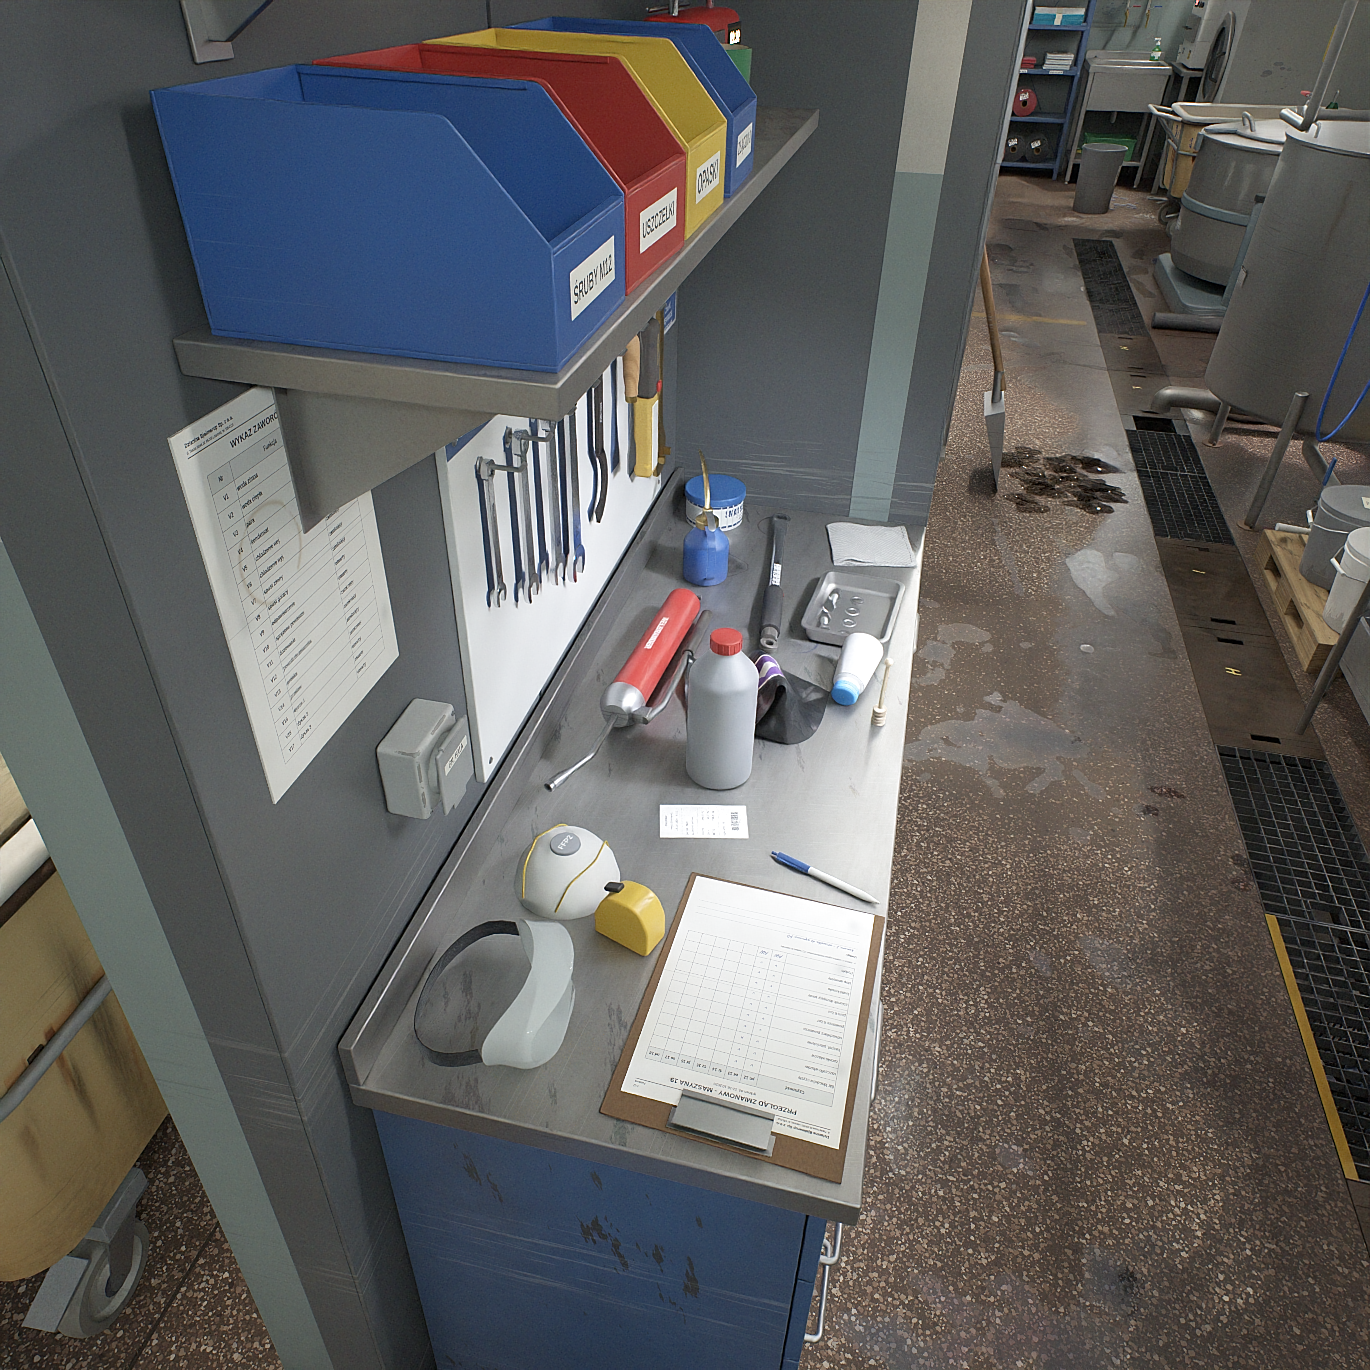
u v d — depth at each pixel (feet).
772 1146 3.113
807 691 4.953
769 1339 3.670
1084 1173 6.171
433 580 3.338
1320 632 10.422
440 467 3.226
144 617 2.060
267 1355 5.302
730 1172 3.060
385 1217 3.811
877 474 6.374
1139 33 30.050
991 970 7.343
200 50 1.971
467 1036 3.406
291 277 1.930
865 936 3.775
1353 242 11.257
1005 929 7.650
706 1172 3.073
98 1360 5.281
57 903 4.129
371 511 2.860
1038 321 19.901
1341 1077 6.782
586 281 2.013
